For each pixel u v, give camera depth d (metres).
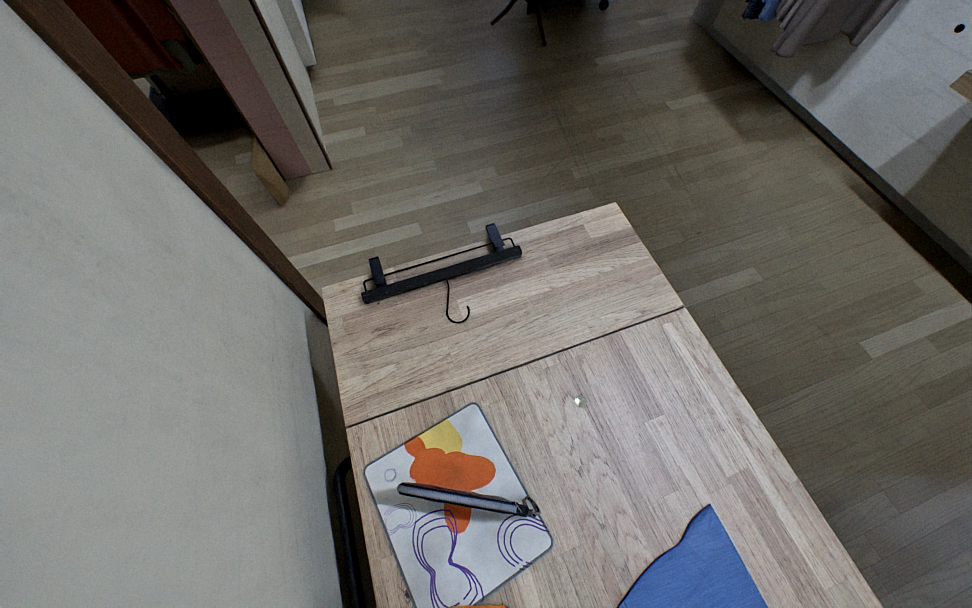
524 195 2.063
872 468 1.451
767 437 0.660
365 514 0.599
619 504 0.610
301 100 1.801
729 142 2.277
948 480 1.435
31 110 0.340
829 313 1.755
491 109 2.389
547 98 2.446
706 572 0.566
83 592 0.263
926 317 1.751
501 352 0.726
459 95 2.449
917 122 1.829
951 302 1.790
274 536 0.508
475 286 0.793
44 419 0.272
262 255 0.744
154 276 0.432
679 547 0.581
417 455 0.639
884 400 1.572
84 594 0.263
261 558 0.467
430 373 0.706
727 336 1.695
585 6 2.971
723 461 0.642
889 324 1.733
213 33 1.427
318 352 0.931
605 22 2.868
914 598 1.267
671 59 2.660
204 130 2.269
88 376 0.315
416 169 2.143
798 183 2.129
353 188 2.072
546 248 0.840
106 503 0.298
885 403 1.566
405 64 2.595
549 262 0.823
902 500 1.401
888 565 1.308
